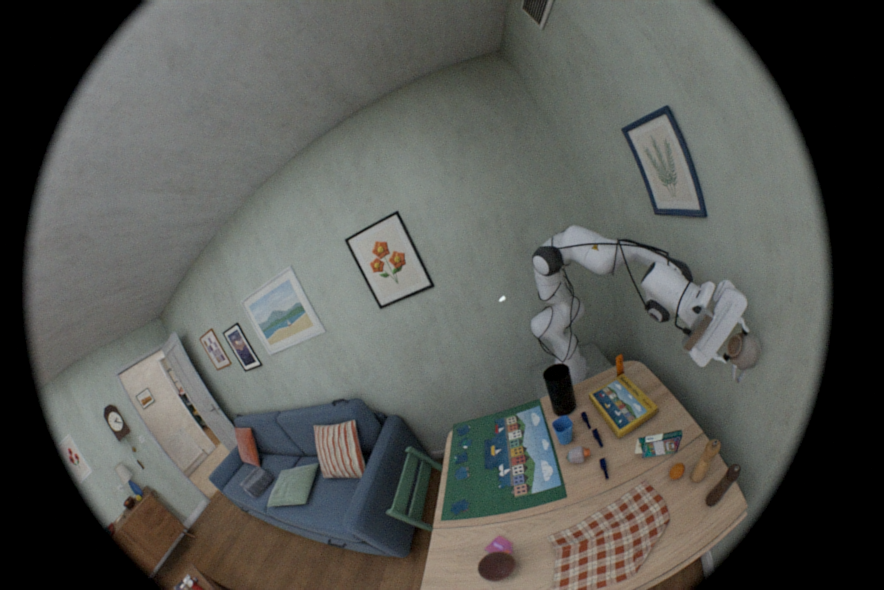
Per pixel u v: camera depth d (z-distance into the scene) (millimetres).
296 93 742
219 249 1515
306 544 1022
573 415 760
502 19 637
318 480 1276
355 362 1543
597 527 321
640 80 320
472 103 1034
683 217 439
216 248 1519
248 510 1170
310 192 1288
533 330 951
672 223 502
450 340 1394
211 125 587
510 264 1231
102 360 951
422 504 790
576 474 527
